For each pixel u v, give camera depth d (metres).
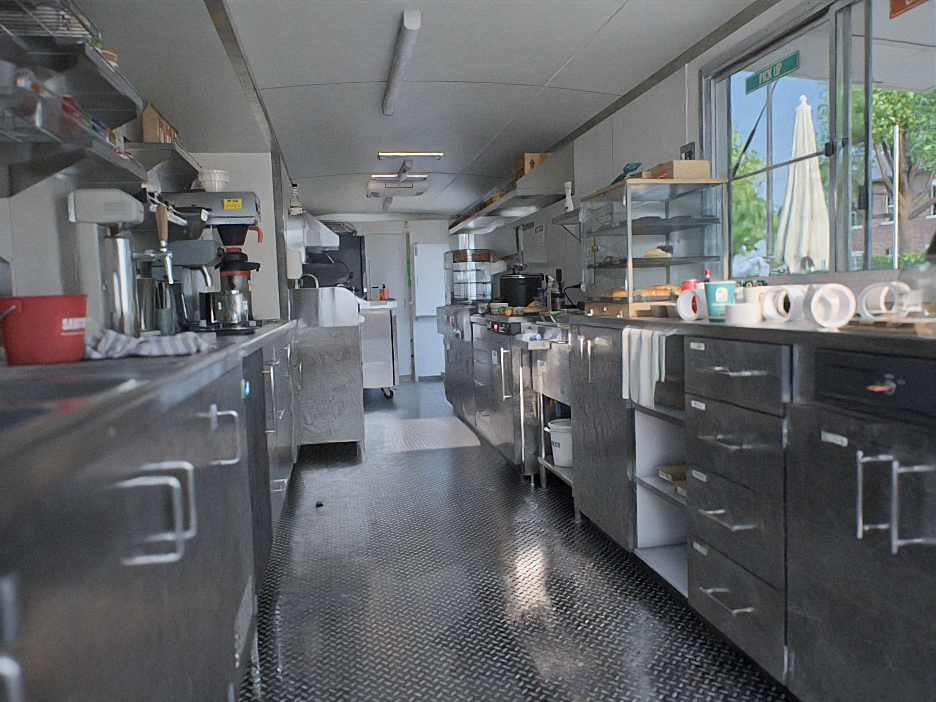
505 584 2.470
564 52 3.002
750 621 1.753
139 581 0.902
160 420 1.046
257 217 3.521
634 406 2.459
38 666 0.601
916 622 1.238
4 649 0.546
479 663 1.946
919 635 1.232
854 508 1.375
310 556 2.810
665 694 1.765
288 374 3.380
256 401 2.354
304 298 4.522
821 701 1.501
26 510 0.593
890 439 1.276
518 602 2.322
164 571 1.026
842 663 1.430
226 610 1.519
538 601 2.324
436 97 3.653
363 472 4.147
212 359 1.427
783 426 1.571
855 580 1.382
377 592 2.442
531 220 5.294
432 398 7.081
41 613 0.612
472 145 4.802
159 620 0.986
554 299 4.159
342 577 2.585
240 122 3.607
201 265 3.190
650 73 3.206
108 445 0.802
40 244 2.126
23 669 0.574
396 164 5.434
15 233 1.963
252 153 4.347
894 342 1.256
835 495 1.426
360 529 3.118
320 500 3.596
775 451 1.617
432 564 2.679
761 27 2.405
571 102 3.721
